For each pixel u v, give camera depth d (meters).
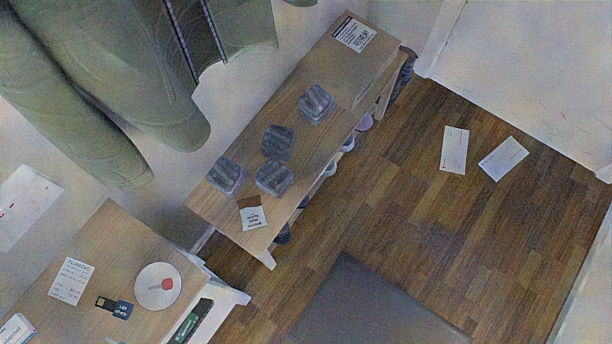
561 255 1.626
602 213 1.683
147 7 0.616
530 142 1.799
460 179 1.744
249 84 1.224
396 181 1.745
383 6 1.717
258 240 1.204
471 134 1.816
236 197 1.250
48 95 0.496
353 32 1.355
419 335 1.524
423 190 1.729
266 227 1.217
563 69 1.426
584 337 1.348
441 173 1.754
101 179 0.757
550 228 1.665
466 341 1.514
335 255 1.641
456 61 1.720
